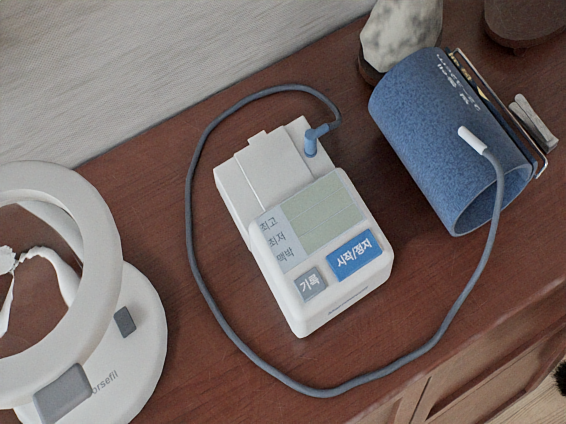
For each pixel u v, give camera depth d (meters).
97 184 0.693
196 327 0.623
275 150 0.669
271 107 0.730
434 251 0.650
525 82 0.735
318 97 0.724
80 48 0.609
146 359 0.589
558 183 0.678
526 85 0.733
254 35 0.720
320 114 0.724
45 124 0.650
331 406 0.588
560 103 0.721
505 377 1.014
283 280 0.587
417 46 0.690
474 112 0.623
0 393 0.355
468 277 0.637
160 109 0.722
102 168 0.702
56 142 0.675
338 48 0.763
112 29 0.613
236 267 0.648
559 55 0.749
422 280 0.637
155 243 0.662
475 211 0.663
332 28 0.782
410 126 0.629
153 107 0.714
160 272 0.648
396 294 0.632
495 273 0.638
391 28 0.678
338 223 0.608
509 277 0.636
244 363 0.607
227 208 0.677
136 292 0.617
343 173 0.634
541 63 0.745
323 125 0.653
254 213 0.642
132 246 0.661
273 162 0.663
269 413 0.587
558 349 1.102
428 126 0.620
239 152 0.670
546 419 1.346
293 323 0.590
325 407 0.588
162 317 0.615
